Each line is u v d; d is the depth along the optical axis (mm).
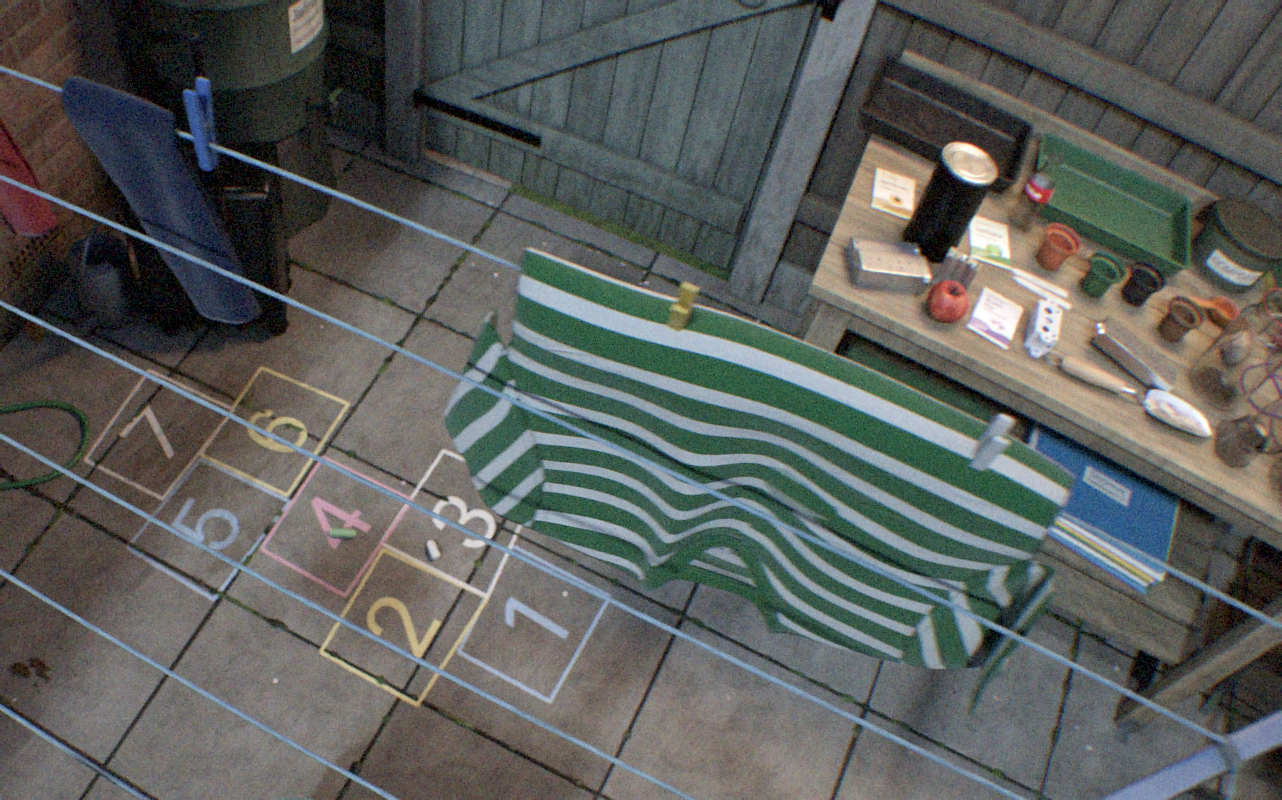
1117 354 1646
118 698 2281
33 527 2486
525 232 2936
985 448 575
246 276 2529
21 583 763
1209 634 2329
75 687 2292
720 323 641
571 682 2295
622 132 2623
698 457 697
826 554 717
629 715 2258
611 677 2300
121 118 757
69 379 2695
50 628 2359
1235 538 2462
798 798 2163
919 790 2164
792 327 2779
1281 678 2266
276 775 2200
